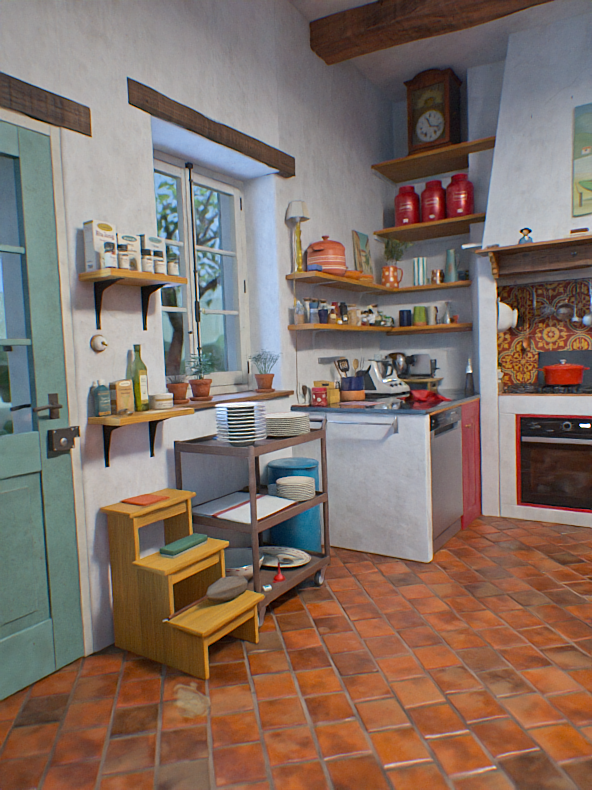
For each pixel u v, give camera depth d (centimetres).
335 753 171.1
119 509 231.5
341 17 374.8
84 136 230.4
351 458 340.1
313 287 390.5
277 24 354.0
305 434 276.4
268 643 238.0
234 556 285.2
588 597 268.9
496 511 402.5
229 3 305.7
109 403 233.7
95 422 229.2
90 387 233.4
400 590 285.1
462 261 499.1
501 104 394.7
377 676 210.5
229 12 305.7
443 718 185.2
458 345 458.8
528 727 179.9
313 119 393.9
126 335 248.7
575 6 361.4
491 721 183.6
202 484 289.8
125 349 248.3
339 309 402.9
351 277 403.1
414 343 479.2
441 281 457.4
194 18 283.3
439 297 464.3
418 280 454.7
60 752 176.3
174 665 221.3
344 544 347.5
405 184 519.9
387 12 357.1
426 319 471.8
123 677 216.8
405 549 325.4
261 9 329.6
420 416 314.1
